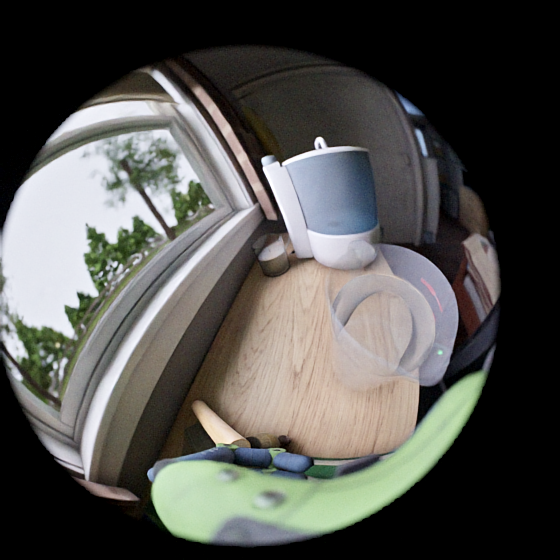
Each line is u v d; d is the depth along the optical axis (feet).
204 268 0.975
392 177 1.881
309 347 0.685
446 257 1.566
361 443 0.236
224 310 1.195
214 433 0.328
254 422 0.514
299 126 2.002
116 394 0.362
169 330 0.729
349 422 0.338
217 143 1.044
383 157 1.571
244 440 0.281
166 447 0.474
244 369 0.756
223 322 1.109
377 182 2.346
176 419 0.632
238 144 0.930
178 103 0.470
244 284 1.347
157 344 0.655
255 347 0.833
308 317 0.815
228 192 1.550
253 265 1.527
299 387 0.563
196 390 0.760
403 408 0.224
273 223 2.293
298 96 1.057
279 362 0.702
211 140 1.005
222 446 0.202
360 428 0.291
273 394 0.590
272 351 0.767
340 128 1.540
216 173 1.346
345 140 1.799
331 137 1.928
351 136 1.627
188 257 1.064
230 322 1.075
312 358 0.637
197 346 0.934
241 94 1.304
